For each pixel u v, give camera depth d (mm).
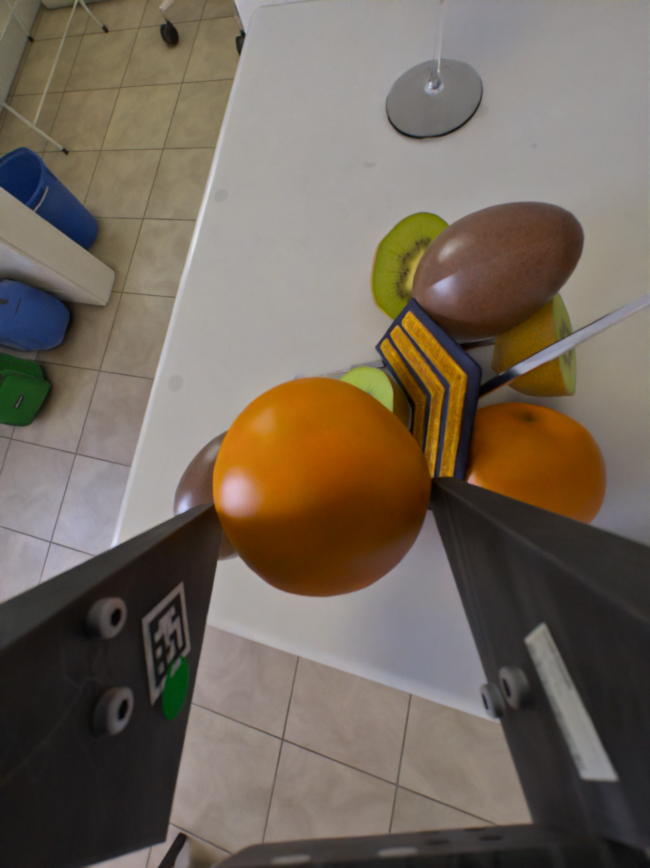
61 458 1294
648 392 190
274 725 993
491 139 233
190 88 1464
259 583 217
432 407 165
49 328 1260
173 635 77
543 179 222
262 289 251
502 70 240
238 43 1381
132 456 1233
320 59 274
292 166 263
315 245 248
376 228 240
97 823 51
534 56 237
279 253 253
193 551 92
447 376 151
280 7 292
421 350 171
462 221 151
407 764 911
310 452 82
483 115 237
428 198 236
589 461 134
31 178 1317
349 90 264
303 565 84
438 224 186
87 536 1218
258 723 1003
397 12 266
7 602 54
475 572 77
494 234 137
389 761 920
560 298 177
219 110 1411
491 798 862
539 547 50
